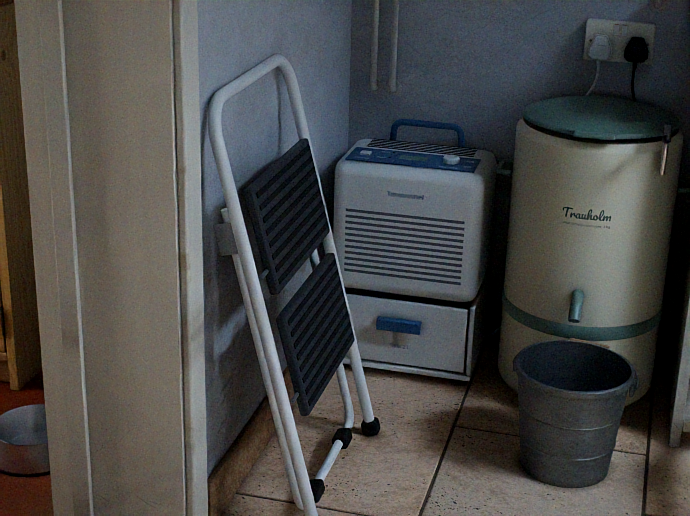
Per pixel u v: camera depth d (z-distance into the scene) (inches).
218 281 83.41
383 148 106.68
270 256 80.49
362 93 111.84
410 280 105.03
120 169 73.95
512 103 108.56
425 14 107.73
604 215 95.04
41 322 79.48
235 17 80.35
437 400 105.48
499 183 111.49
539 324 100.12
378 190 102.83
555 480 92.97
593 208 94.94
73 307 77.84
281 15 89.86
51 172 74.73
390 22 108.80
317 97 101.91
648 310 99.94
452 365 106.98
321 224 90.68
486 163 104.11
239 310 88.53
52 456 83.20
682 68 103.68
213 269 82.17
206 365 83.04
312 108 100.85
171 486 81.49
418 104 110.83
